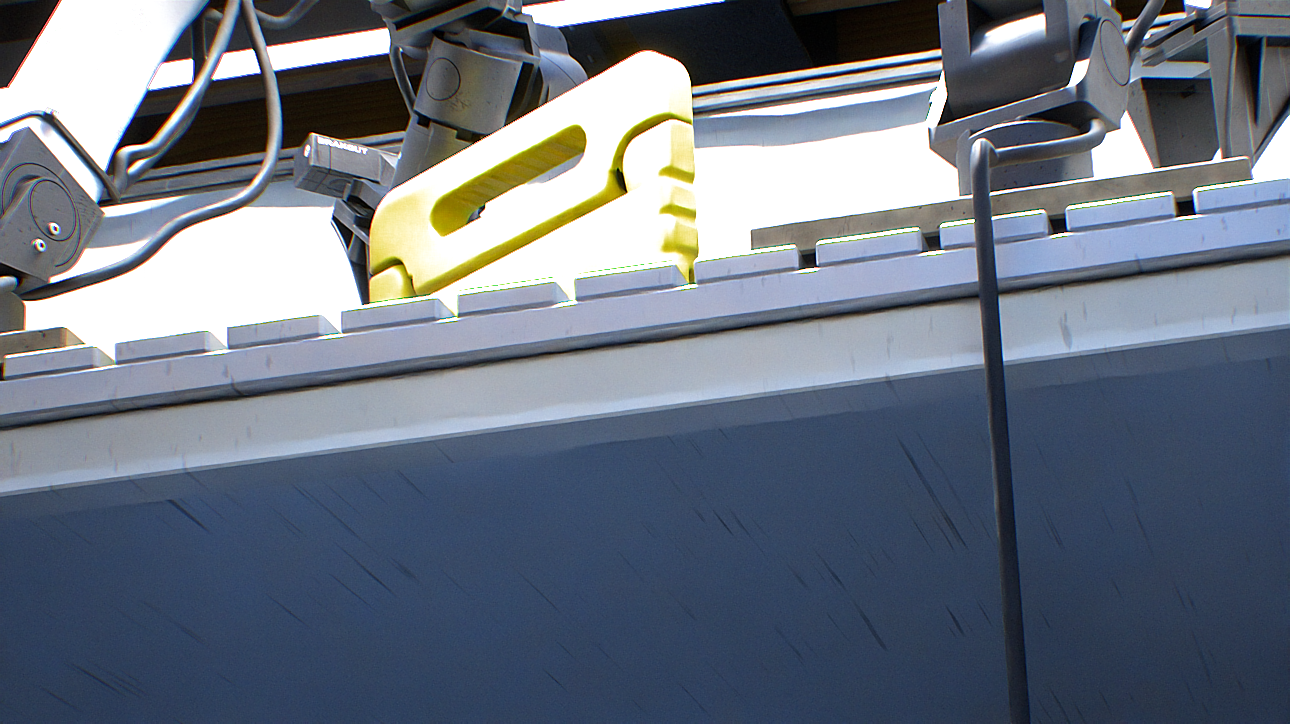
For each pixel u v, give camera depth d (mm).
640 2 4029
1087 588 1751
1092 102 1478
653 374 1391
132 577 1668
